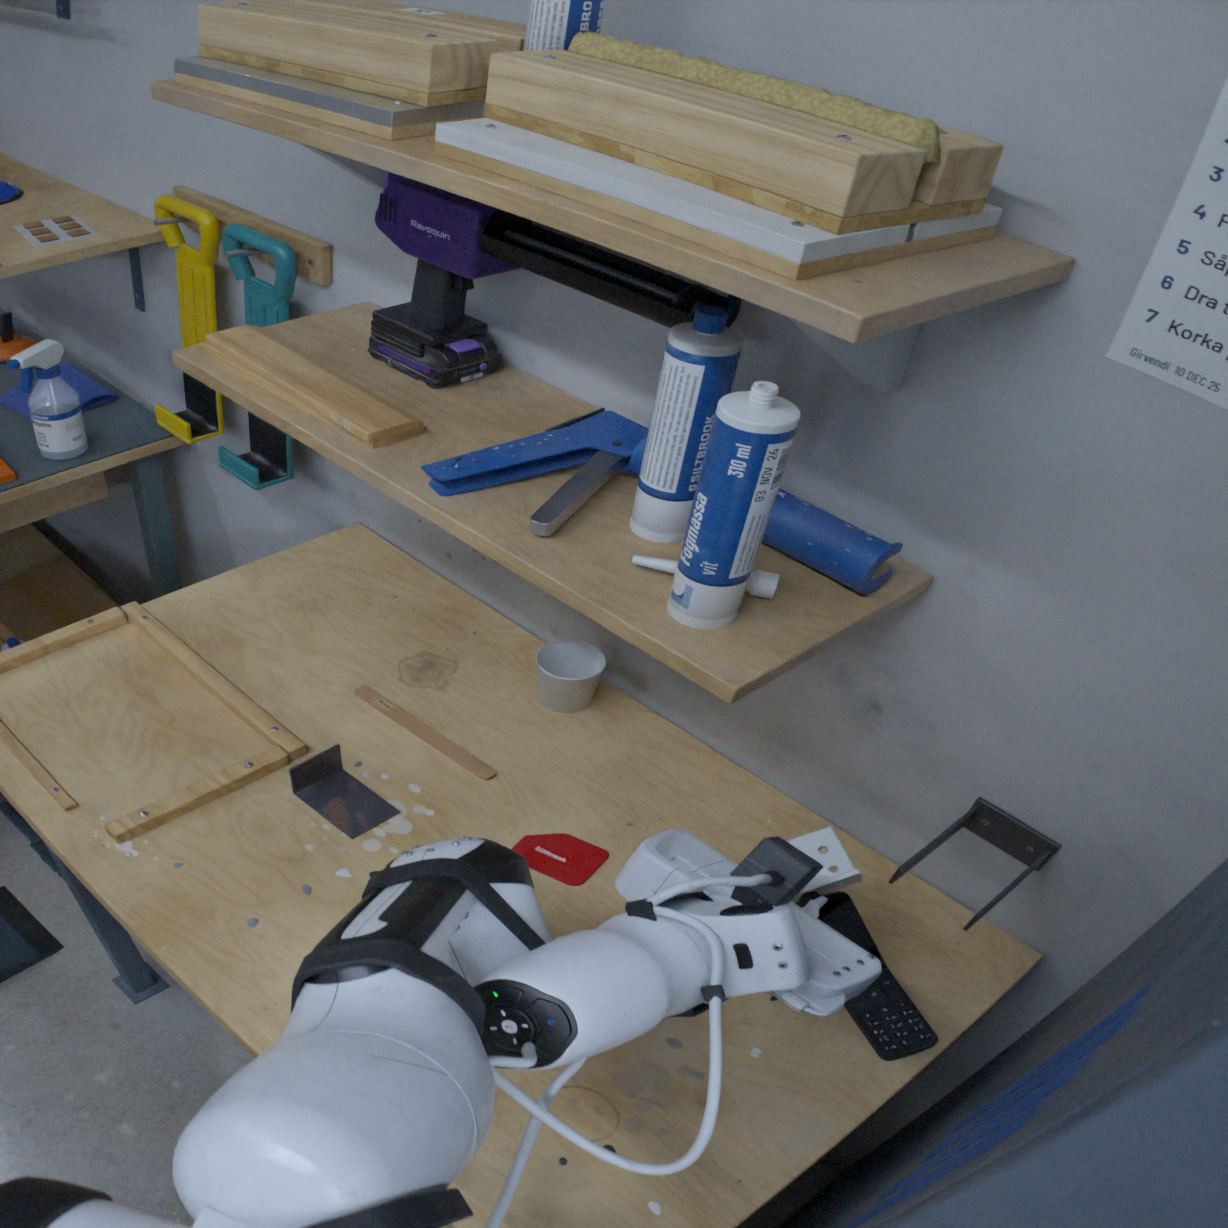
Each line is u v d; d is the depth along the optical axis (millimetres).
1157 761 883
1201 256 649
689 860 851
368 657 1337
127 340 1773
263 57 833
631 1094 930
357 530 1532
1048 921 1065
